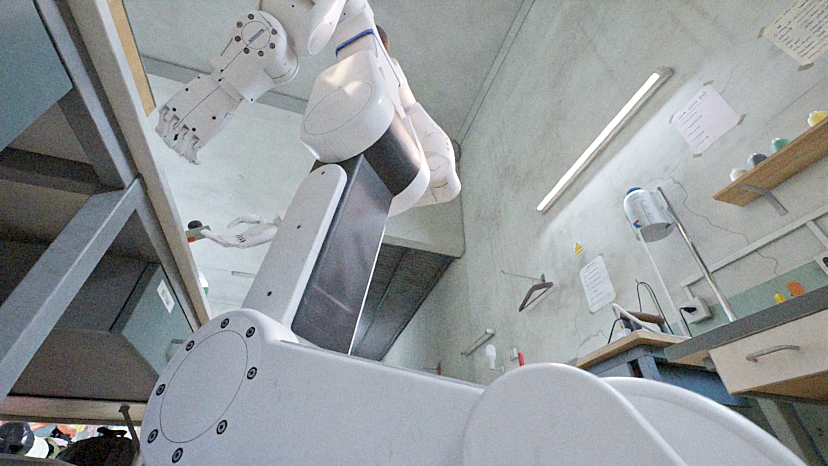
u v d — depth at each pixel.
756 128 1.479
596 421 0.177
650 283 1.800
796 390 0.813
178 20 4.078
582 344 2.165
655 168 1.907
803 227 1.273
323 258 0.449
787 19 1.457
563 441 0.178
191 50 4.340
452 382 0.246
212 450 0.293
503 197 3.604
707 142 1.662
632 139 2.102
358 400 0.265
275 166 5.802
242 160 5.704
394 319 6.215
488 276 3.580
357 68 0.625
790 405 1.134
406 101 1.013
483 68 4.497
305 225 0.479
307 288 0.425
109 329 0.547
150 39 4.246
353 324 0.490
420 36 4.195
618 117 2.146
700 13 1.842
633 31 2.278
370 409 0.257
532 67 3.548
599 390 0.183
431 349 4.797
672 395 0.192
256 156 5.638
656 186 1.878
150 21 4.092
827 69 1.300
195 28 4.142
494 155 4.034
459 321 4.065
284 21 0.537
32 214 0.578
